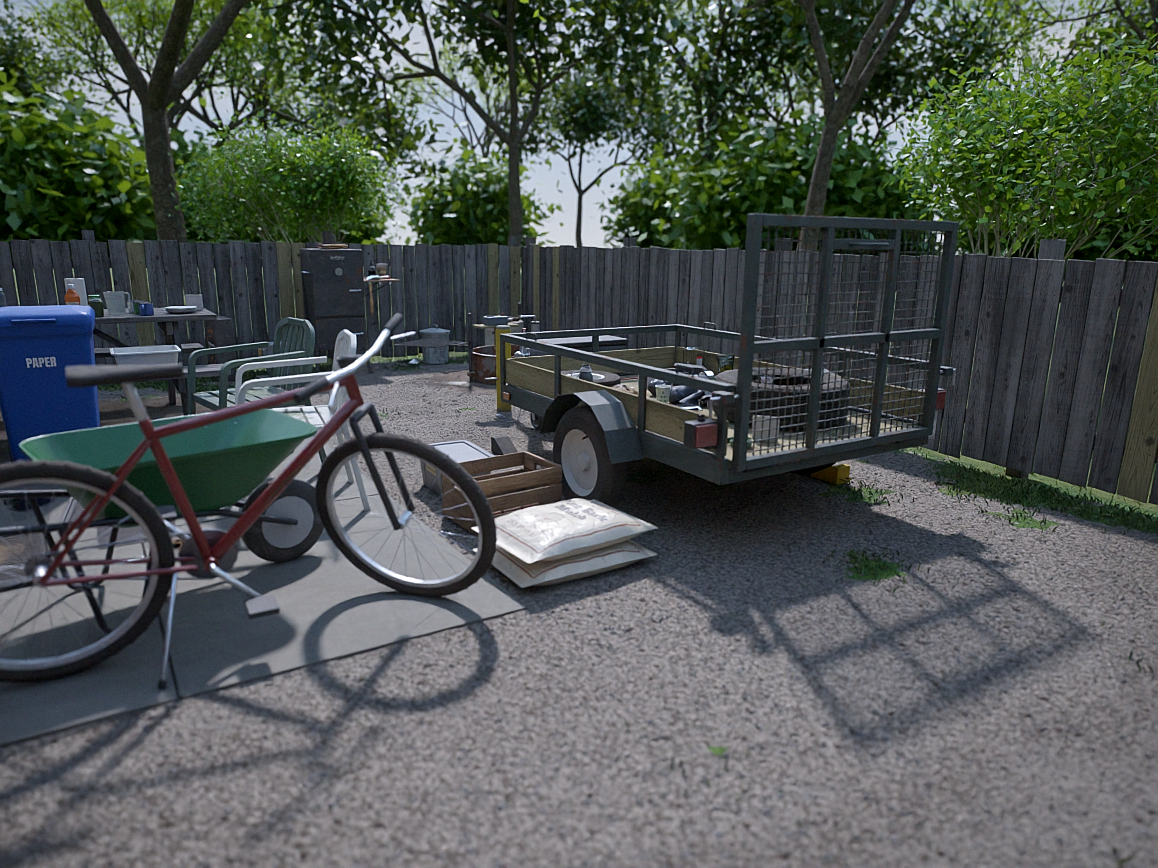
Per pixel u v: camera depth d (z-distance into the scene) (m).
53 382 3.964
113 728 2.074
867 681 2.339
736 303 6.077
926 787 1.890
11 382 3.879
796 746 2.035
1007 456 4.412
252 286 7.486
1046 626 2.697
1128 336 3.827
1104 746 2.051
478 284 8.709
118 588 2.873
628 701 2.224
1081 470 4.083
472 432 5.321
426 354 8.193
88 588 2.443
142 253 6.950
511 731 2.082
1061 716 2.179
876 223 3.117
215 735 2.044
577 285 7.973
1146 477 3.832
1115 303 3.857
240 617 2.666
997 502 4.002
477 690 2.267
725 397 2.883
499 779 1.892
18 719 2.089
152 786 1.855
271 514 3.026
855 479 4.355
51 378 3.955
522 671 2.370
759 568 3.136
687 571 3.112
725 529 3.576
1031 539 3.503
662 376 3.258
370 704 2.192
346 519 3.611
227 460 2.640
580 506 3.213
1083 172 5.466
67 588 2.868
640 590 2.937
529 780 1.893
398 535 3.424
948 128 6.484
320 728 2.084
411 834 1.715
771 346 2.955
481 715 2.148
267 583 2.931
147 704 2.164
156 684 2.261
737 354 6.134
